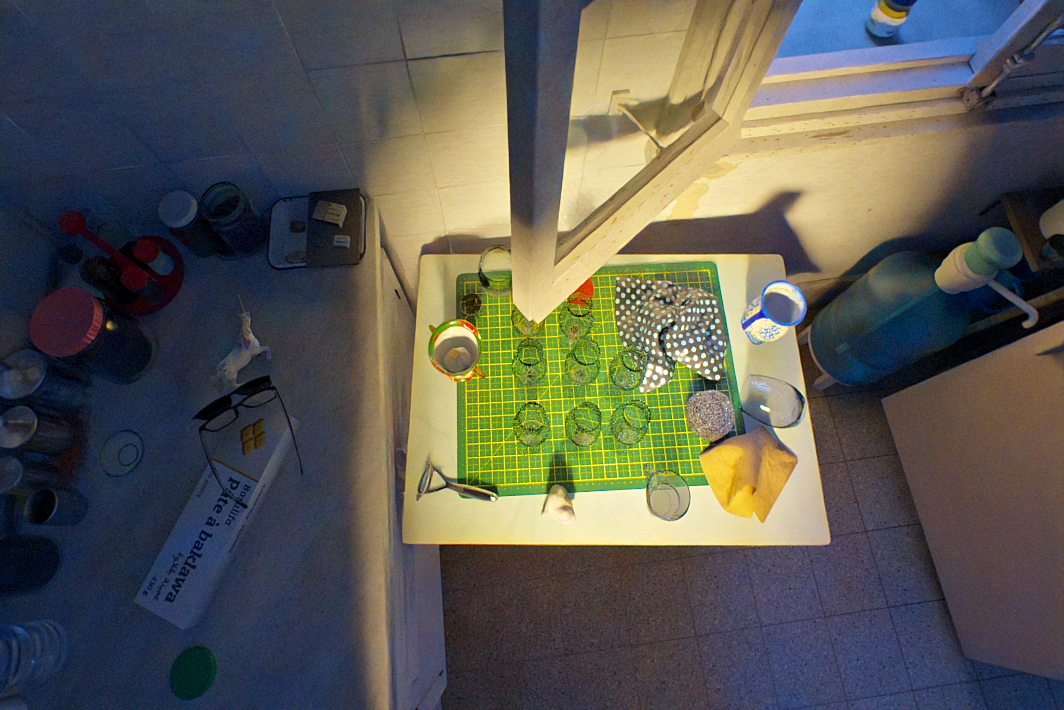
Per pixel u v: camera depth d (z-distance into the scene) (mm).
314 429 954
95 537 899
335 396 973
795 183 1260
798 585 1716
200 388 979
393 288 1317
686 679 1636
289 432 923
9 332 943
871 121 1044
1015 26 924
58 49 726
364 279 1046
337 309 1026
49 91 780
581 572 1733
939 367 1940
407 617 1080
